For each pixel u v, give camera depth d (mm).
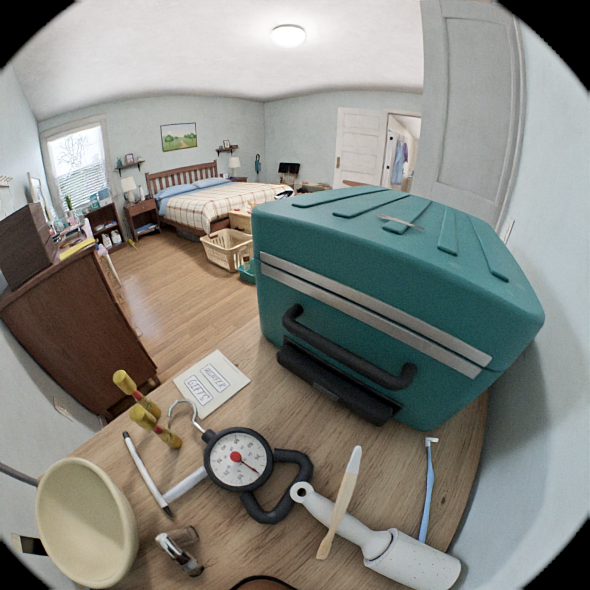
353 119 2608
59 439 351
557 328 139
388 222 206
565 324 123
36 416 303
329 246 194
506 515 68
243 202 2320
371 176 3128
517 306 101
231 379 312
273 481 199
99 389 735
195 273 2015
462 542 89
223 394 291
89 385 684
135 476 177
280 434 249
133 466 187
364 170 3105
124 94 1480
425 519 132
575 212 104
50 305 469
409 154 5736
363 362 195
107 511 120
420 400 203
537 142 185
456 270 136
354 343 234
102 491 134
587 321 79
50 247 482
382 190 440
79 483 122
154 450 212
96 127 1657
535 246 244
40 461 206
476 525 95
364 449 227
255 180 4433
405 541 101
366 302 195
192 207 2136
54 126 1057
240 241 2310
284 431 252
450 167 602
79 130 1418
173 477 189
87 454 178
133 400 955
